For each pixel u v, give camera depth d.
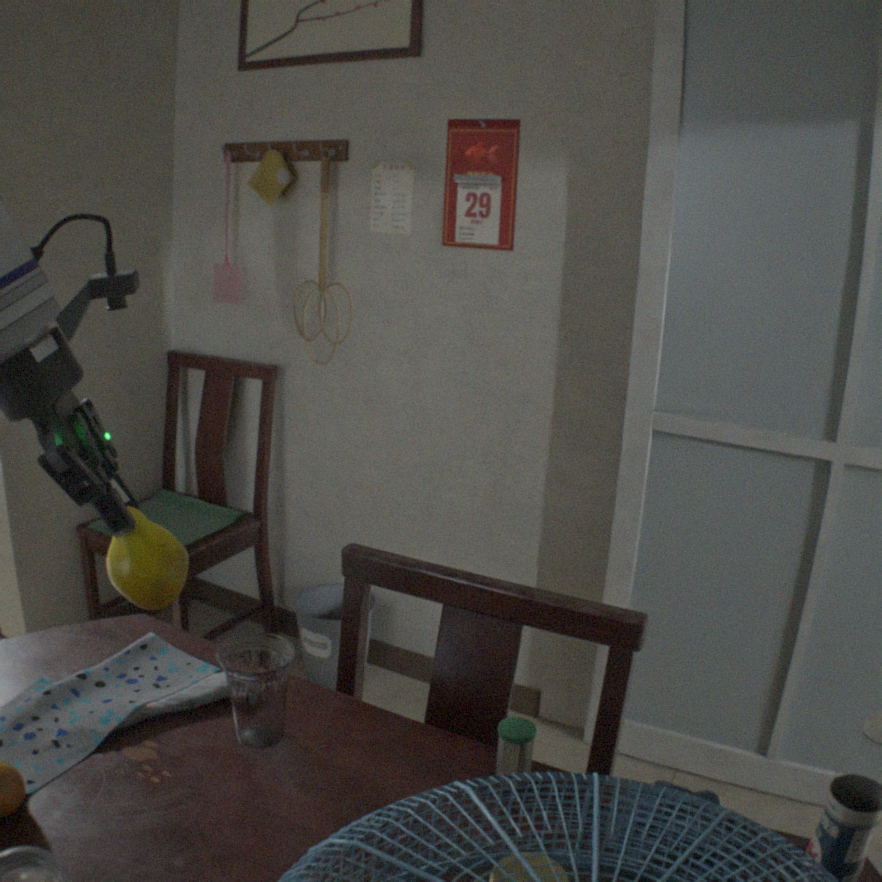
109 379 2.418
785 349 1.724
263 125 2.291
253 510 2.476
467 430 2.196
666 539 1.950
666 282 1.806
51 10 1.940
